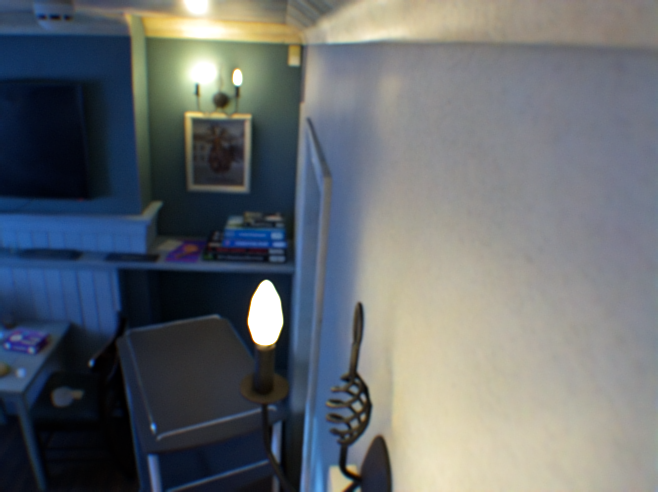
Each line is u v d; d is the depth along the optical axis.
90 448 2.672
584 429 0.183
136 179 2.793
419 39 0.401
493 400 0.265
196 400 1.953
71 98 2.524
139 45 2.654
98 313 2.940
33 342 2.602
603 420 0.172
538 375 0.220
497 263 0.268
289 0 1.246
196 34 2.772
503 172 0.264
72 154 2.634
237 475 1.961
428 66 0.404
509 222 0.255
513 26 0.230
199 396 1.977
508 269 0.255
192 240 3.169
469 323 0.304
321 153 1.351
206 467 1.986
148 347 2.262
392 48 0.540
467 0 0.280
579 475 0.183
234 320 3.503
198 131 2.981
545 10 0.197
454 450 0.318
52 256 2.763
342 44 0.998
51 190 2.697
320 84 1.531
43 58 2.503
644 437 0.150
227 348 2.307
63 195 2.714
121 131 2.686
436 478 0.349
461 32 0.302
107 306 2.924
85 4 1.792
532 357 0.226
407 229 0.458
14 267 2.774
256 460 2.044
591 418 0.179
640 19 0.142
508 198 0.257
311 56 2.063
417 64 0.438
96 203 2.825
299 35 2.813
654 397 0.147
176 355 2.223
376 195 0.607
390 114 0.543
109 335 2.999
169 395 1.967
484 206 0.288
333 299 1.011
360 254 0.708
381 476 0.482
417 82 0.437
